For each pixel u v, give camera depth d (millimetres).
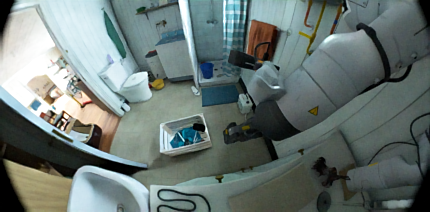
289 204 144
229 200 179
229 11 945
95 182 198
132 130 1152
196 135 1079
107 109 1265
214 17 1503
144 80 1303
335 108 58
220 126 1218
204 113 1360
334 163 186
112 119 1259
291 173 205
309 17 329
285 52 613
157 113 1368
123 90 1194
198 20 1504
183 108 1428
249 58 160
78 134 701
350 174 116
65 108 1382
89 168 178
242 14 984
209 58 2148
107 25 854
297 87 83
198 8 1341
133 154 919
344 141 225
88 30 572
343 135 245
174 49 1369
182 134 1028
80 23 418
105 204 158
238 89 1671
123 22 1146
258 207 158
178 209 160
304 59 462
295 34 474
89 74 718
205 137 1122
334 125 302
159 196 180
